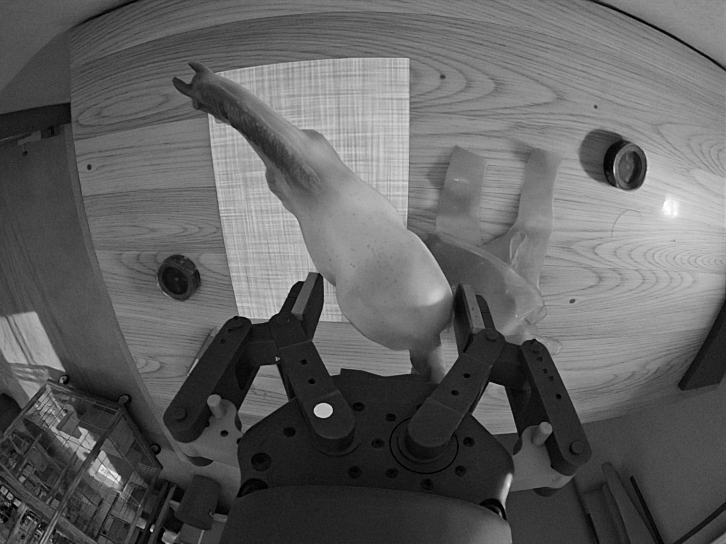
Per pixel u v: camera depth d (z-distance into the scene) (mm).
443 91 319
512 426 541
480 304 157
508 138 335
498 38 286
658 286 401
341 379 111
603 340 448
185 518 1877
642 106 293
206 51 305
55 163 1088
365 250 146
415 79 315
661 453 698
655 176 330
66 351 1626
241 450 85
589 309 424
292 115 337
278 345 122
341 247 150
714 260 371
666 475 638
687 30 212
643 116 299
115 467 1563
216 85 129
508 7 268
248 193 377
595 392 502
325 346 471
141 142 353
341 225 151
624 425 938
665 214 350
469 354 120
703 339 446
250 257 414
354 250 148
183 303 455
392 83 317
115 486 1463
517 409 118
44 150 1058
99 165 366
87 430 1426
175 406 93
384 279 143
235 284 433
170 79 319
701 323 429
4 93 438
